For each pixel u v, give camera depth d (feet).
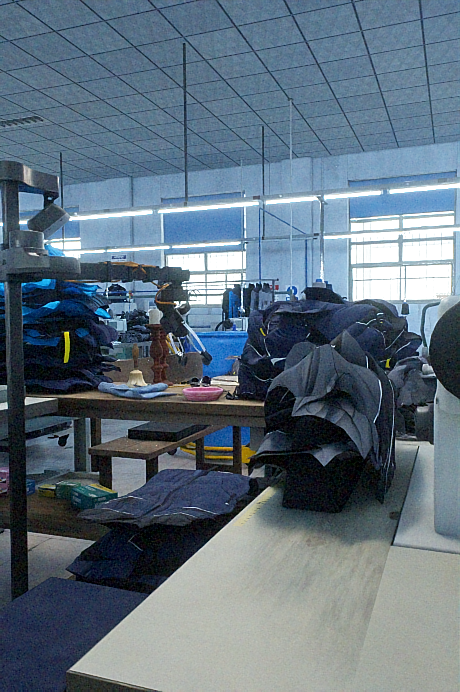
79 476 12.188
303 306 5.794
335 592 1.698
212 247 39.380
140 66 23.363
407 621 1.536
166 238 40.558
